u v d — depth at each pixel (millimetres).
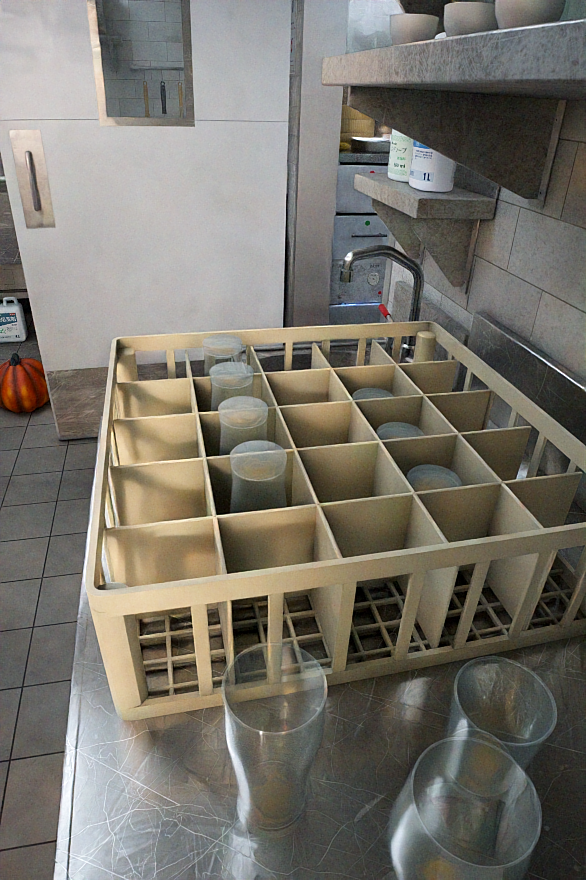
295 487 622
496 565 595
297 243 2251
